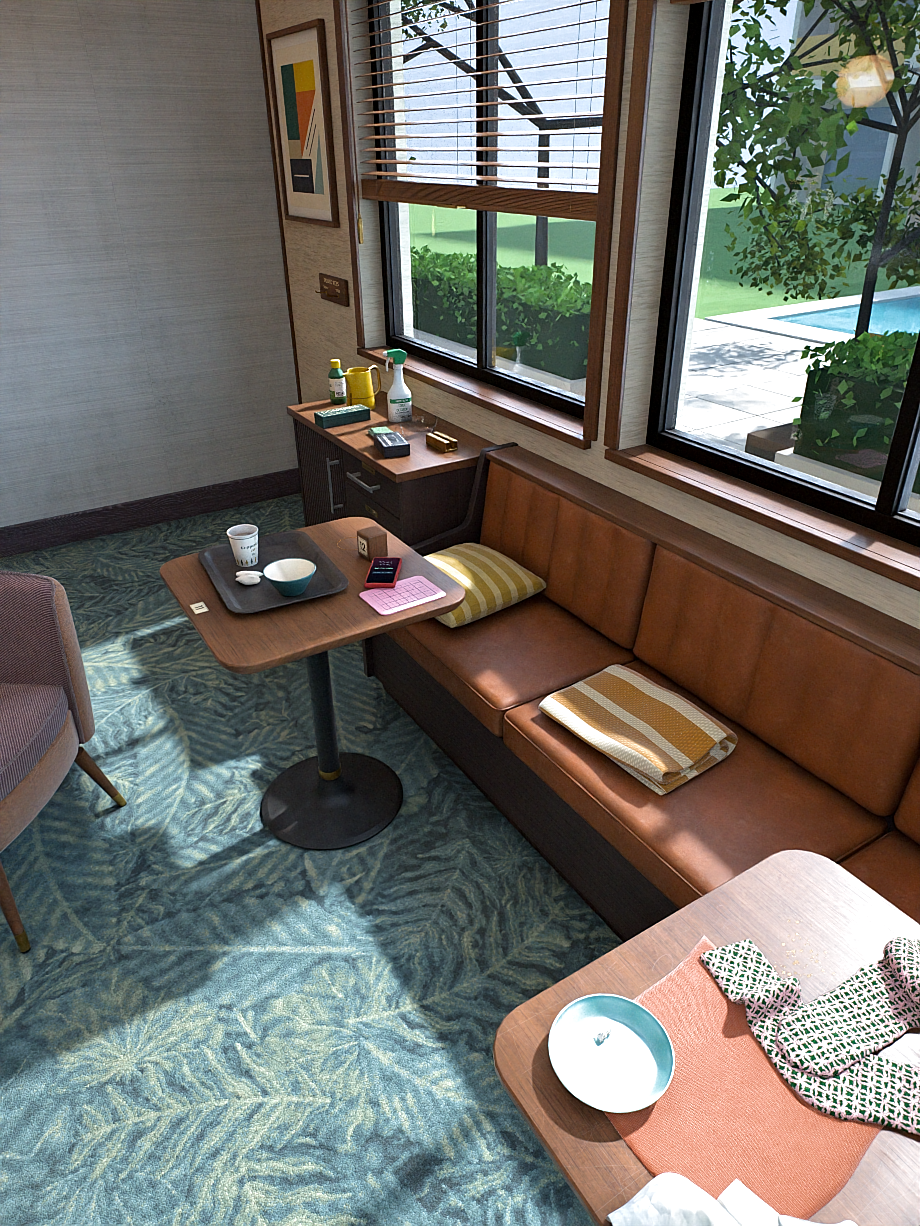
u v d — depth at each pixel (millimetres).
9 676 2249
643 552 2188
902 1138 908
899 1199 856
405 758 2620
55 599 2161
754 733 1956
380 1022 1832
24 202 3432
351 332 3672
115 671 3073
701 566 2027
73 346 3748
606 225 2156
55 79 3320
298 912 2098
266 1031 1817
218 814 2409
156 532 4180
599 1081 962
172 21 3446
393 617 1922
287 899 2134
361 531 2175
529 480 2561
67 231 3554
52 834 2345
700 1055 992
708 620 2018
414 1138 1618
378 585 2035
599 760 1916
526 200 2456
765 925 1157
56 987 1917
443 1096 1689
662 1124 923
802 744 1837
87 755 2304
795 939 1136
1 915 2099
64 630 2199
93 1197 1532
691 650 2073
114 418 3968
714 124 2078
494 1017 1840
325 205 3519
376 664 2822
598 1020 1029
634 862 1761
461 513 2856
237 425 4302
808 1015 1018
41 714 2113
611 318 2253
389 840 2312
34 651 2211
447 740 2479
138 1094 1698
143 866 2237
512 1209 1508
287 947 2007
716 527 2130
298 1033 1812
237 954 1991
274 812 2389
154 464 4158
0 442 3751
